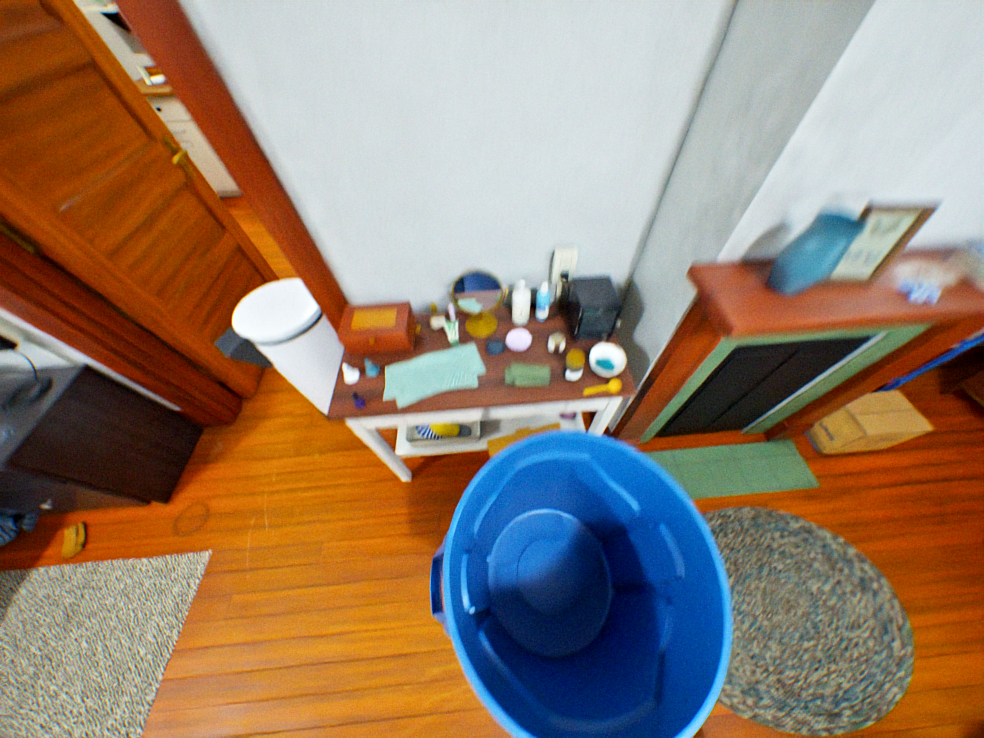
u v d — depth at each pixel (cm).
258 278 201.8
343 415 96.2
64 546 142.8
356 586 134.4
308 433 174.8
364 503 153.4
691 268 74.0
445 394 99.8
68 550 141.9
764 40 57.8
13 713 114.0
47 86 108.6
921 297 65.6
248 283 193.0
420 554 140.8
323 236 95.1
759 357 111.5
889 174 60.9
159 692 116.9
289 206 85.4
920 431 144.7
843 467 159.6
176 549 143.5
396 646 123.2
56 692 116.9
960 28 44.6
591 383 101.3
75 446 122.7
